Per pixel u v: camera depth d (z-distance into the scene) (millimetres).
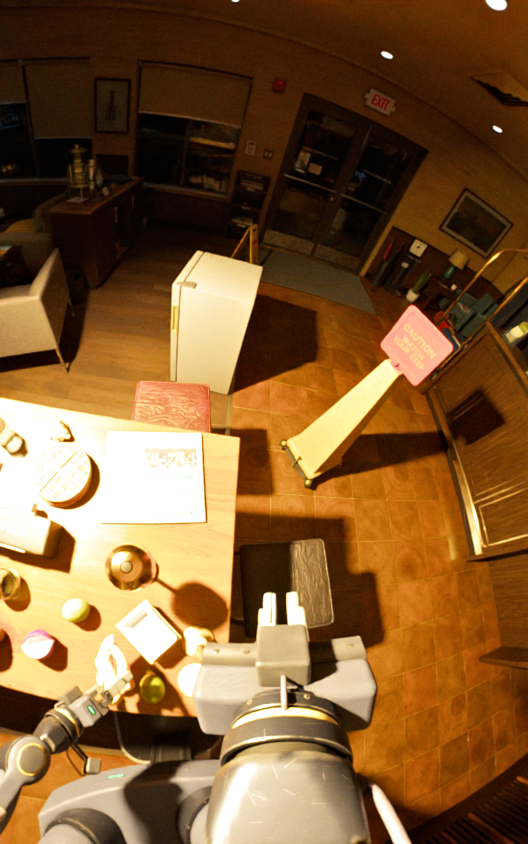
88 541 604
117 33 1359
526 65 620
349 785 59
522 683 1256
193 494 742
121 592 563
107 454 733
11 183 2547
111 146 2445
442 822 643
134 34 1396
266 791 60
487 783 803
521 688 1231
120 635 506
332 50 1566
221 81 1954
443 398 2477
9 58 1285
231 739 86
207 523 716
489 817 583
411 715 1102
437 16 626
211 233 3639
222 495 770
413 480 2127
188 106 2183
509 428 1712
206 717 112
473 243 3286
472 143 2113
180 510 708
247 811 54
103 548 607
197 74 1872
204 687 119
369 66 1653
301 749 77
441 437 2484
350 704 107
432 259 3681
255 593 863
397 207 3103
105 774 307
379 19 849
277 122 2324
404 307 3966
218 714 112
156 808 264
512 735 1006
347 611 1451
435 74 1242
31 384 1713
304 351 2624
